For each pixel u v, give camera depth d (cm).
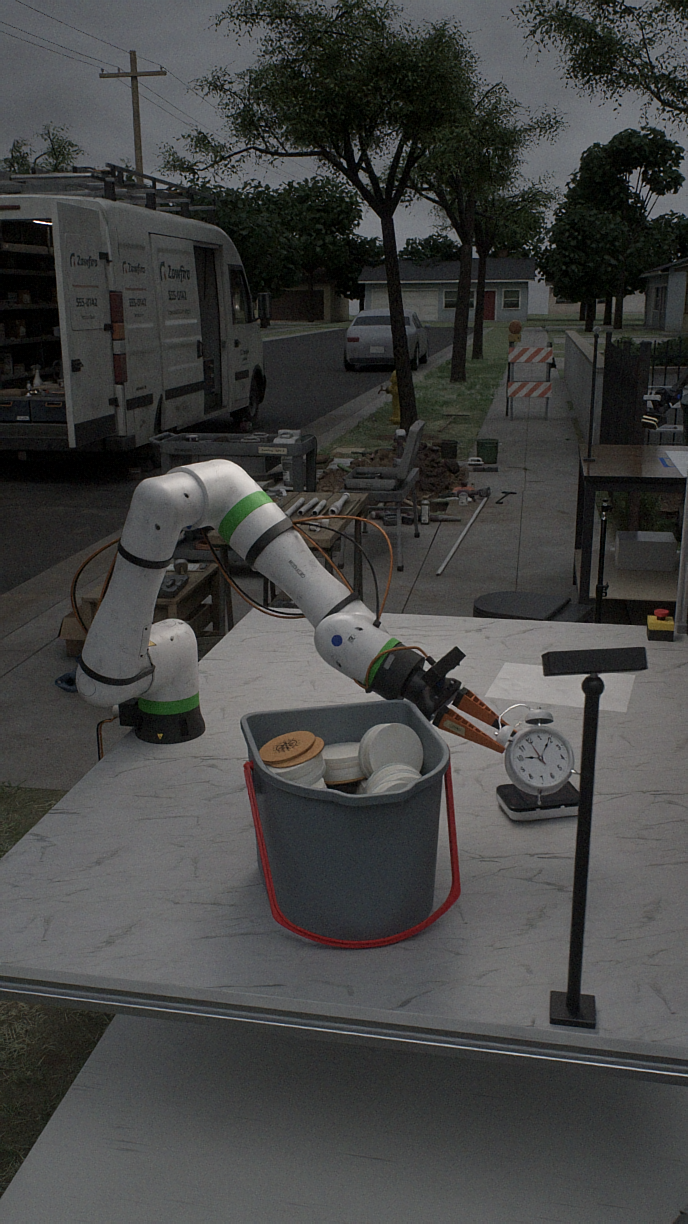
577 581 568.6
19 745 419.5
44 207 950.8
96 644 212.3
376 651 188.4
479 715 190.9
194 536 702.6
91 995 158.3
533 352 1500.1
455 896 164.0
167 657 227.1
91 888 177.1
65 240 863.4
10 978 159.0
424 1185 182.0
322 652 192.0
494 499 923.1
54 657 522.7
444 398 1855.8
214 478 207.5
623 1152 188.6
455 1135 192.8
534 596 461.5
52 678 493.6
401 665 187.3
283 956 158.4
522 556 719.2
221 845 190.8
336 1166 186.1
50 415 1019.2
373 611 595.4
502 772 219.2
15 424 1013.6
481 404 1702.2
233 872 181.7
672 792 209.8
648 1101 200.6
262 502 210.9
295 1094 203.0
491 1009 146.3
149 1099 202.0
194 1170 185.5
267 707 255.1
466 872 181.2
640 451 597.3
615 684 268.4
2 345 1145.1
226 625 571.9
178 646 230.4
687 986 150.8
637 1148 189.5
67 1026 259.1
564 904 171.4
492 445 1110.7
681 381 580.4
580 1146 190.1
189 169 1174.8
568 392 1953.0
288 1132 193.8
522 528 806.4
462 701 191.6
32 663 514.3
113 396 988.0
